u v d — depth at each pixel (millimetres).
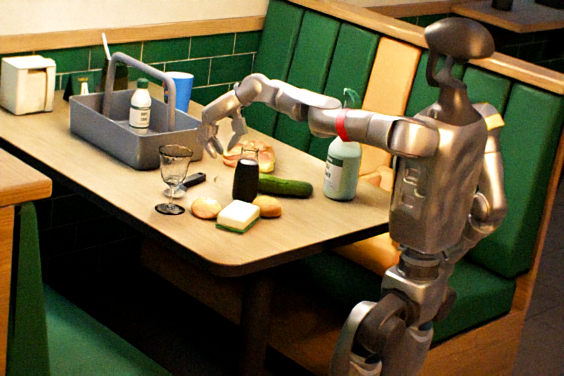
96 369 2462
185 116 2999
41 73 3098
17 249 1918
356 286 3085
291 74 3755
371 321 2355
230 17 3768
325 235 2599
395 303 2388
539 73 3113
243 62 3873
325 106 2275
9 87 3085
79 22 3336
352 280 3106
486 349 3263
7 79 3088
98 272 3724
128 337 3550
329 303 3145
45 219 3488
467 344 3171
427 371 3061
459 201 2347
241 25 3791
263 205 2643
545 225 3253
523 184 3159
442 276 2441
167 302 3799
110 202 2611
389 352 2384
